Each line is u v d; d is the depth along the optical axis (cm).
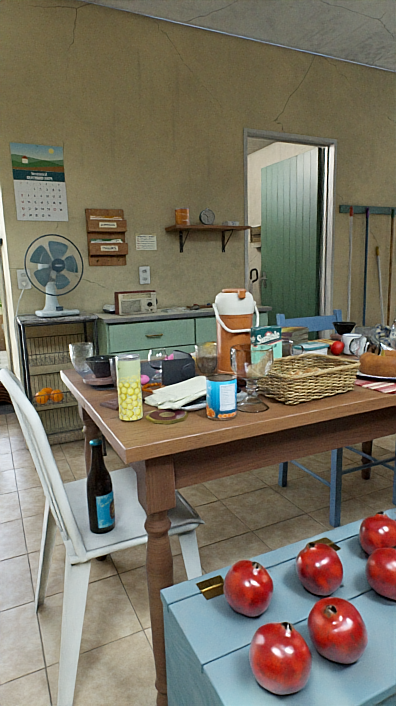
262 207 443.7
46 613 149.6
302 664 67.9
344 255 380.1
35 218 270.8
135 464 112.1
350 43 324.0
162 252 309.5
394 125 382.0
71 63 266.7
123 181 290.6
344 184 368.6
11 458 277.1
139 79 285.1
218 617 86.2
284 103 332.9
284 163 407.3
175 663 91.2
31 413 103.2
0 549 185.3
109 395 130.3
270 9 278.4
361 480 235.6
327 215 372.8
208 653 78.2
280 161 411.9
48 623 145.3
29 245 246.1
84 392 134.4
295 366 138.3
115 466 261.3
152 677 124.9
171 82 294.2
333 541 108.1
